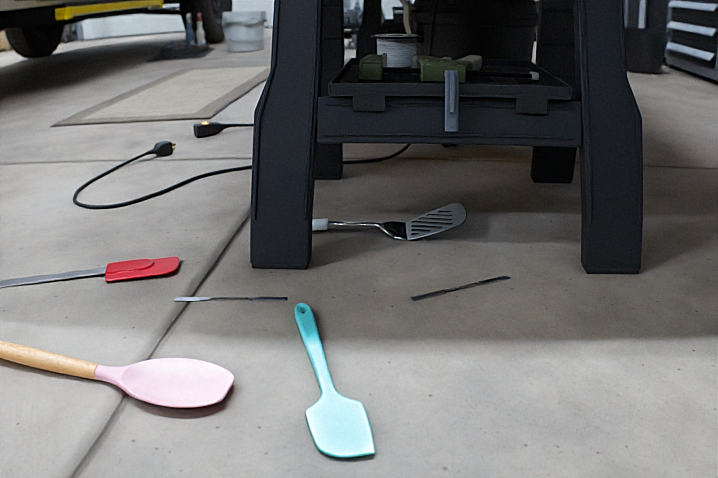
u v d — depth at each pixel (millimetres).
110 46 5592
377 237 973
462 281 825
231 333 709
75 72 3537
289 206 856
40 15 2659
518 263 873
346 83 813
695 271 831
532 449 515
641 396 574
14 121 2081
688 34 2956
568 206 1094
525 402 578
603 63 791
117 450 516
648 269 842
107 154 1525
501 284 814
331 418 553
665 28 3270
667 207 1085
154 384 603
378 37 1008
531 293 787
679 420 534
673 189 1185
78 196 1205
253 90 2410
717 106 2149
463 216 956
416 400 588
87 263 896
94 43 6345
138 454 513
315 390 607
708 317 708
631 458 493
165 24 6963
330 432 535
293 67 828
